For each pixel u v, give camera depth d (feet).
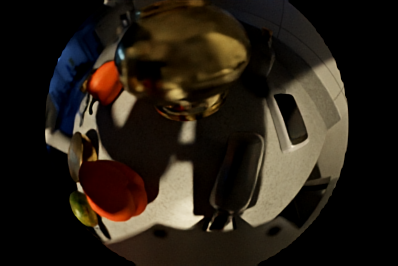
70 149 0.312
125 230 0.251
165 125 0.471
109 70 0.415
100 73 0.379
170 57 0.169
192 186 0.364
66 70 5.610
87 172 0.165
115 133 0.480
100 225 0.217
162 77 0.195
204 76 0.207
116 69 0.211
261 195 0.313
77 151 0.303
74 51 4.835
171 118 0.475
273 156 0.371
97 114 0.561
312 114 0.414
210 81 0.221
